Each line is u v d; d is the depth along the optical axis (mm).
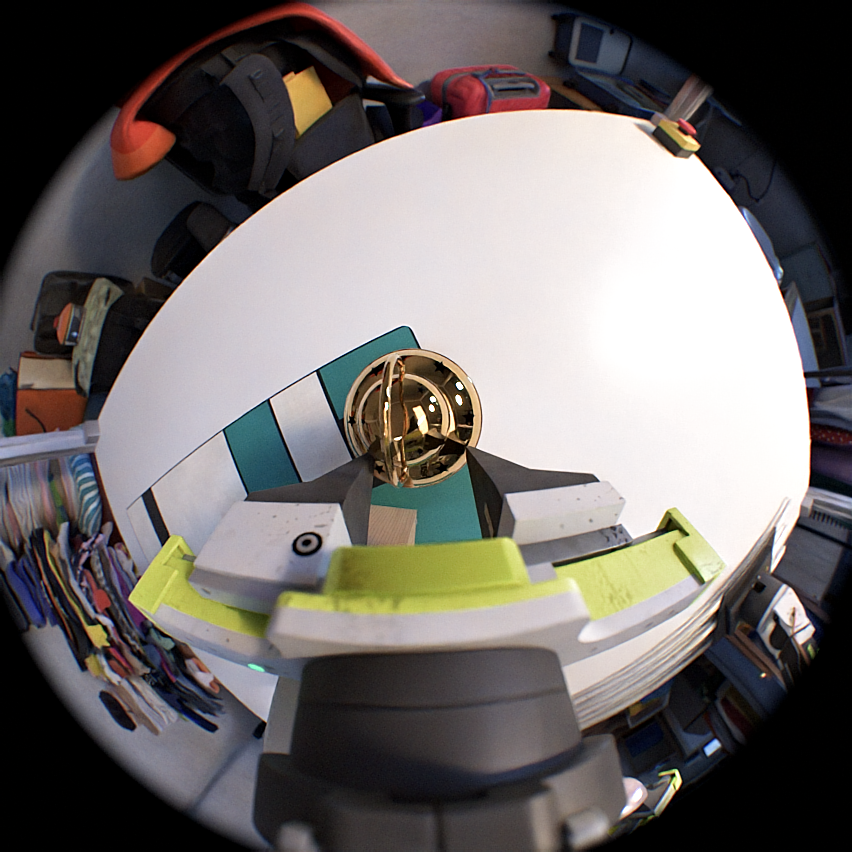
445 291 216
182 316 241
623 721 1106
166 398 251
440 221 210
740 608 162
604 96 294
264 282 228
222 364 239
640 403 207
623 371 207
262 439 238
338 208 216
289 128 217
